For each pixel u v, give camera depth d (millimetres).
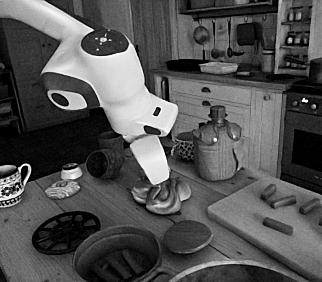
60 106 530
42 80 506
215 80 2457
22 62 4101
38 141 4012
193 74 2633
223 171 878
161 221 733
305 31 2159
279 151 2220
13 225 758
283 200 716
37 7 530
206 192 843
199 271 425
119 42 460
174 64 2914
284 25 2282
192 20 3296
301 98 1950
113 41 459
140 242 576
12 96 4228
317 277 525
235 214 703
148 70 4143
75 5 4986
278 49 2314
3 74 4404
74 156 3460
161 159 566
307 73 2194
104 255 575
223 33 3018
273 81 2131
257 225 661
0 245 690
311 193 803
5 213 811
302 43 2298
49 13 539
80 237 671
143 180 832
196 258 612
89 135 4099
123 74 468
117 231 588
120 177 960
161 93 3216
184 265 596
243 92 2326
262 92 2199
